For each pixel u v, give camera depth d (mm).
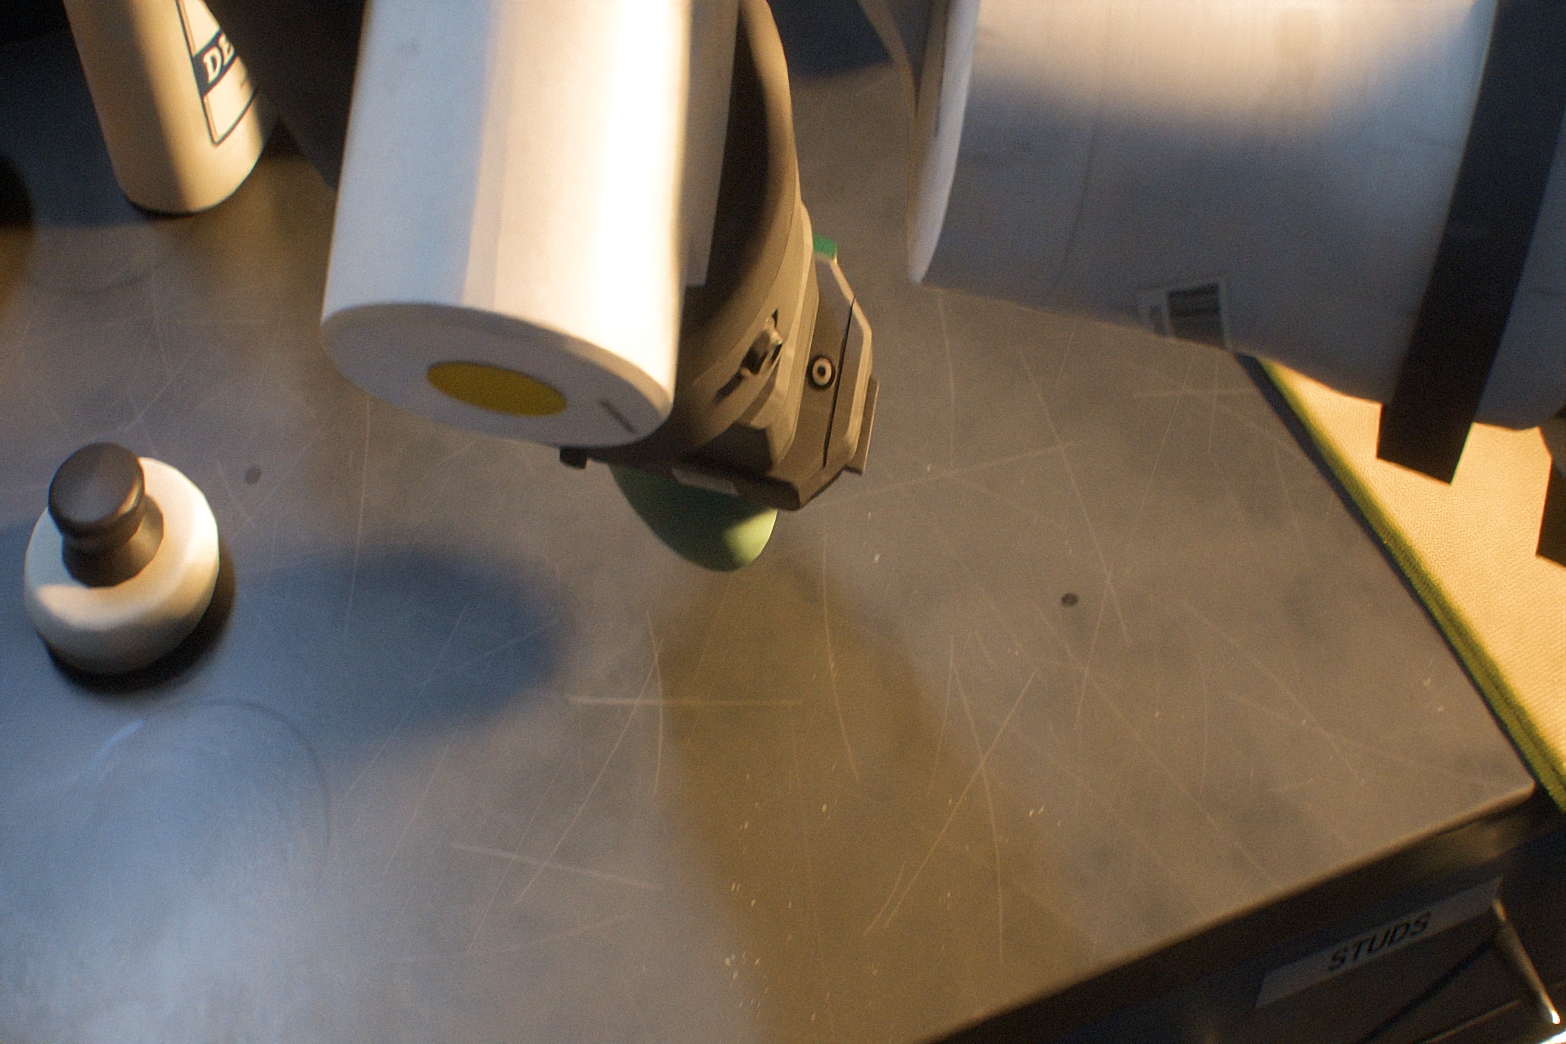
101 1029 542
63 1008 546
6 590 629
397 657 613
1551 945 707
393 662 612
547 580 630
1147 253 322
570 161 295
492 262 290
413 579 631
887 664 611
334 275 305
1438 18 317
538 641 617
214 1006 546
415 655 614
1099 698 603
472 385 319
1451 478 338
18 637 618
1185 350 687
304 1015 544
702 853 573
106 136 713
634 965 552
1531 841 639
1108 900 564
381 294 293
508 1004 546
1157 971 566
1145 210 317
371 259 296
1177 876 568
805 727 598
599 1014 544
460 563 634
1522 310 323
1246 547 637
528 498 650
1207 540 638
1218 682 607
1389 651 613
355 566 634
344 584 630
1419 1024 709
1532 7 314
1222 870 569
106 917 562
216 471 657
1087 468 656
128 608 597
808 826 578
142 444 664
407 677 609
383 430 667
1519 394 336
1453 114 313
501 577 631
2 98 767
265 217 727
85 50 683
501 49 295
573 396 317
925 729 597
